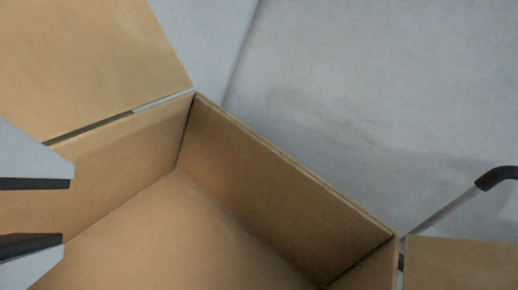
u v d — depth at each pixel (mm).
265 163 226
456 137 689
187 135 262
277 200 237
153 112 202
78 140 156
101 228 226
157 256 226
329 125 850
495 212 714
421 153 747
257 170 234
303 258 250
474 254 164
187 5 562
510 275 146
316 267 246
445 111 678
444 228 800
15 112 138
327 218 217
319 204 215
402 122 739
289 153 972
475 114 650
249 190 249
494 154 663
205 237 255
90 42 180
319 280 251
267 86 906
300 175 213
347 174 889
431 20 620
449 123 684
